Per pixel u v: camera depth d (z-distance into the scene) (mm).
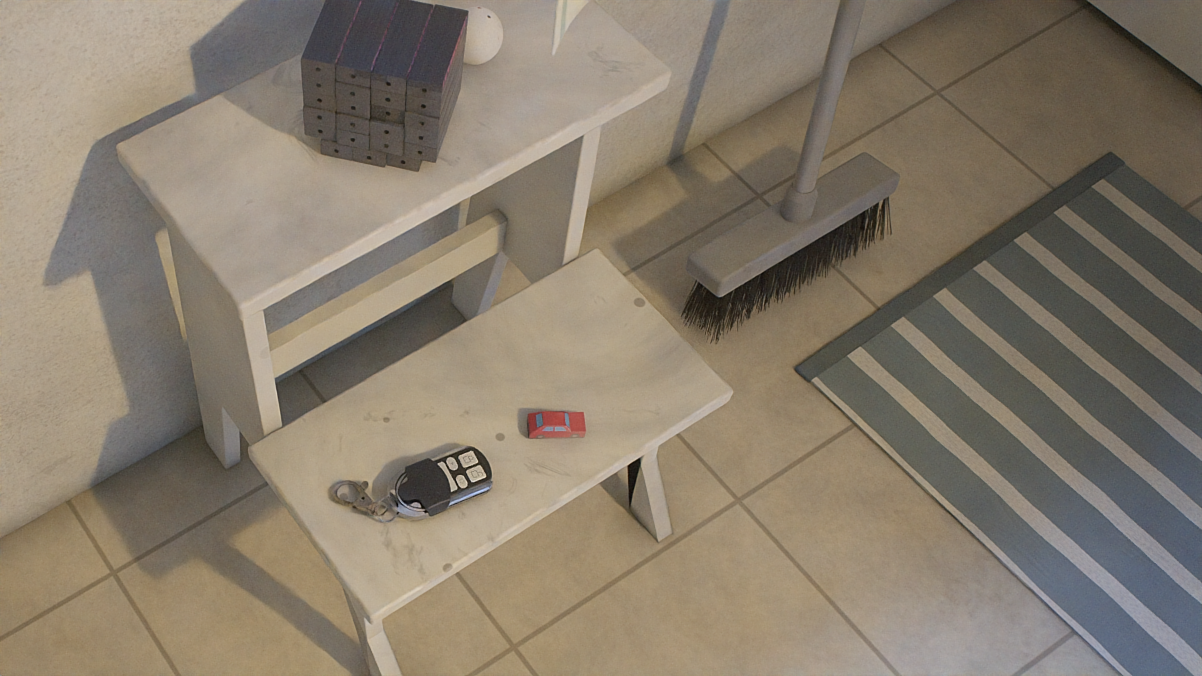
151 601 1319
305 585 1323
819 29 1526
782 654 1275
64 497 1367
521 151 940
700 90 1474
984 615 1289
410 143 906
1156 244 1490
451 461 1083
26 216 998
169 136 955
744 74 1505
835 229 1444
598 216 1536
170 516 1364
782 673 1266
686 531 1340
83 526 1361
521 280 1495
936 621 1287
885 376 1416
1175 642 1265
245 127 957
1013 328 1441
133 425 1333
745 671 1268
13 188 966
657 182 1558
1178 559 1306
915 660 1269
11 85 887
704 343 1448
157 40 932
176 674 1282
